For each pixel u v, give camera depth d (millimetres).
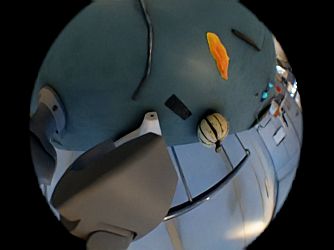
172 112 167
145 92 120
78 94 75
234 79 132
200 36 67
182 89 132
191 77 118
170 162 69
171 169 69
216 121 166
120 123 149
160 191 51
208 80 127
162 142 61
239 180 437
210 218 252
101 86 87
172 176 70
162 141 61
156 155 53
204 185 395
